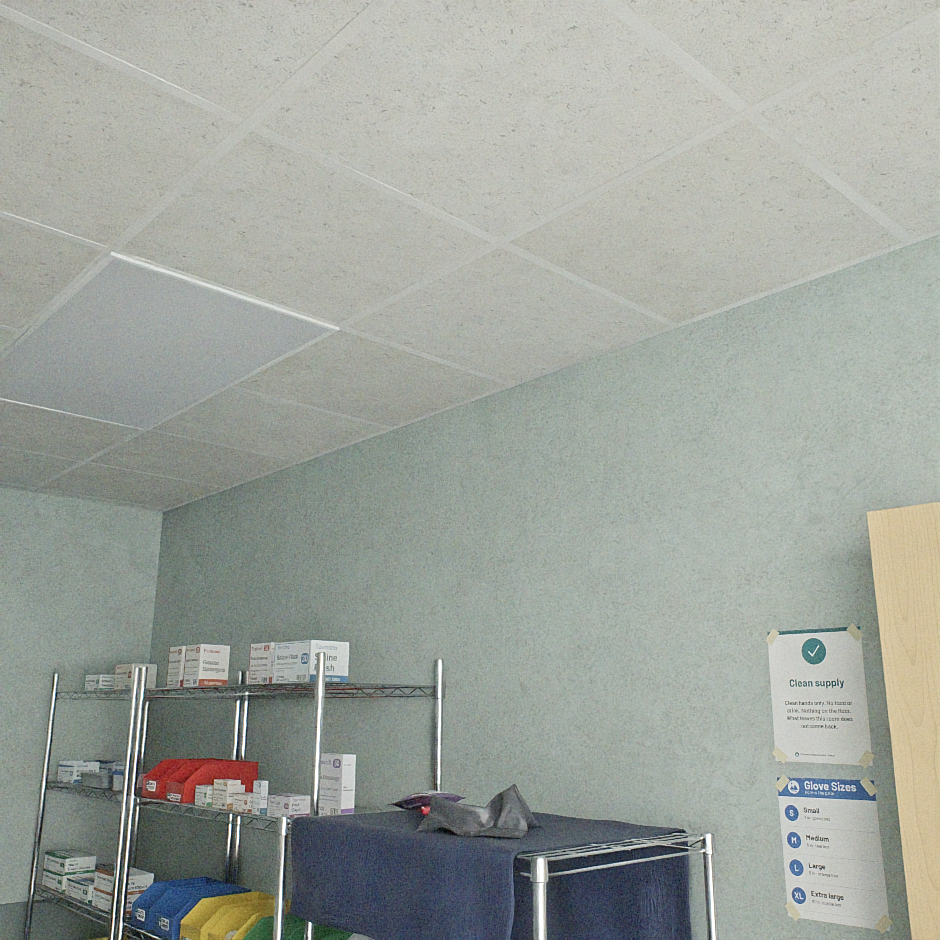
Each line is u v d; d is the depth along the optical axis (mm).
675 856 2054
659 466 2377
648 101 1529
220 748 3797
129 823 3269
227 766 3170
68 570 4287
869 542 1930
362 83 1490
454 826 2007
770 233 1943
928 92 1498
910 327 1947
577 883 2239
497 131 1610
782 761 1983
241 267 2104
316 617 3439
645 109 1550
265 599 3742
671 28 1364
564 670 2491
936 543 1687
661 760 2212
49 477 3986
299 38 1389
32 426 3276
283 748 3446
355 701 3165
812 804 1918
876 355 1993
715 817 2079
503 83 1488
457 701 2784
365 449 3398
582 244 1995
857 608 1924
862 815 1838
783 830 1954
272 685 2848
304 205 1847
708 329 2340
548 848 1754
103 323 2391
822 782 1910
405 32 1378
